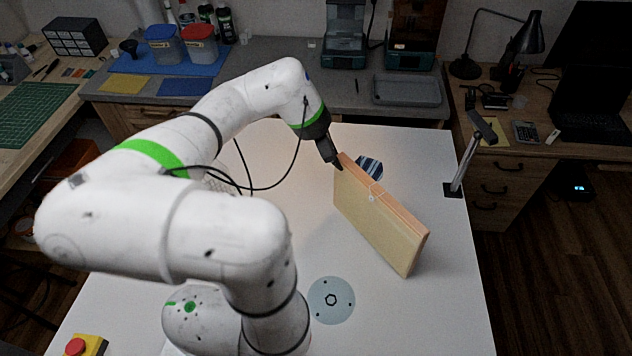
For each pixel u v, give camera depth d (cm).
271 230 35.8
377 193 88.3
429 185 122.7
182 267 36.4
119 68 173.0
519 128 156.3
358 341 89.4
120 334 90.9
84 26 181.6
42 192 184.5
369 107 151.9
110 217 35.8
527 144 151.6
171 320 67.9
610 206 218.4
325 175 126.1
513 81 169.7
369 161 128.2
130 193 37.2
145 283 100.0
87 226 35.9
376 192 88.4
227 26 179.8
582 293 182.4
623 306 177.8
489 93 166.8
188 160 50.0
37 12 198.2
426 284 99.1
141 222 35.4
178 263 36.2
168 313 68.6
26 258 191.8
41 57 190.1
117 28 201.2
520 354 163.6
